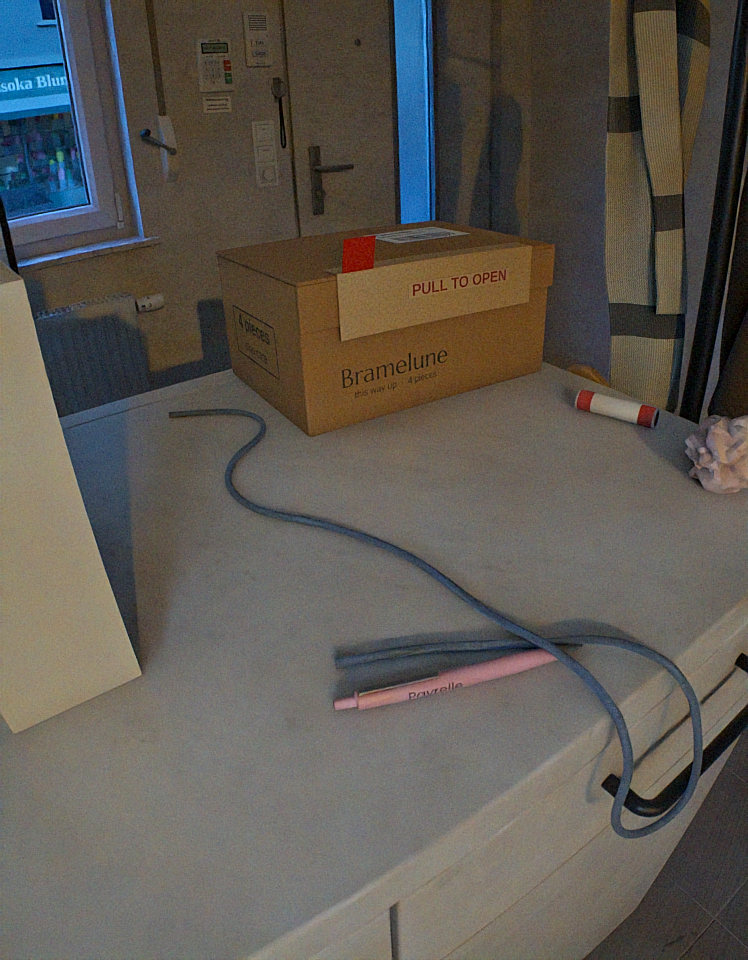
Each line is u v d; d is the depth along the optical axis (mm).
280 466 532
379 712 311
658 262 809
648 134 752
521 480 497
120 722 307
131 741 297
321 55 1946
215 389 686
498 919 379
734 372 780
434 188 2444
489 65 2317
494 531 440
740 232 769
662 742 400
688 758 491
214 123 1841
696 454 475
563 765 291
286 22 1829
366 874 237
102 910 222
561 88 2323
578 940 675
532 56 2369
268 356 604
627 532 431
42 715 304
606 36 2059
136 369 1933
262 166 1985
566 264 2668
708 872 1007
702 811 1117
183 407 649
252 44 1760
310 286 502
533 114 2493
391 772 280
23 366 234
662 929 930
